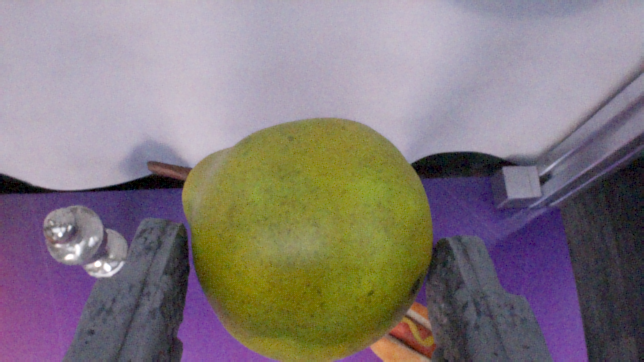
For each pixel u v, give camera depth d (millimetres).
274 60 322
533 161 518
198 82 330
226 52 296
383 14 293
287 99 379
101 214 481
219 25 271
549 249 503
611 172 420
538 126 459
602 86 376
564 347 465
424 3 277
